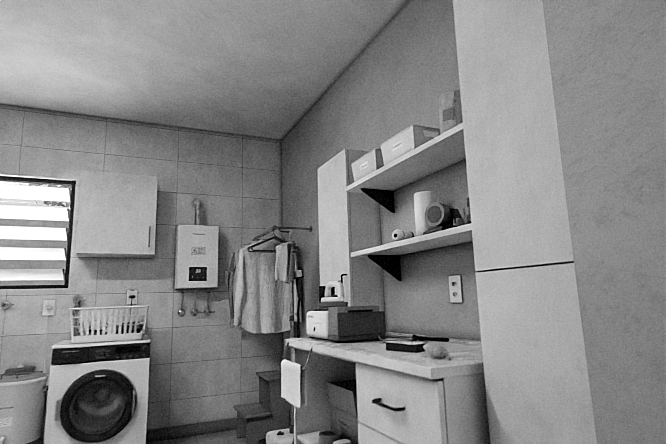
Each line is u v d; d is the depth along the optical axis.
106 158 3.880
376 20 2.680
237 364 4.036
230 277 4.009
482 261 1.232
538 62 1.091
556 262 1.019
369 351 1.589
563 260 1.003
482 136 1.254
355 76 3.074
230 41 2.850
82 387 2.953
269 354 4.170
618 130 0.516
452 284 2.043
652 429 0.470
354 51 3.004
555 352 1.012
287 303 3.744
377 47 2.807
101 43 2.837
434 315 2.164
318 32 2.781
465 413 1.201
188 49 2.926
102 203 3.533
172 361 3.821
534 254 1.075
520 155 1.128
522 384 1.091
